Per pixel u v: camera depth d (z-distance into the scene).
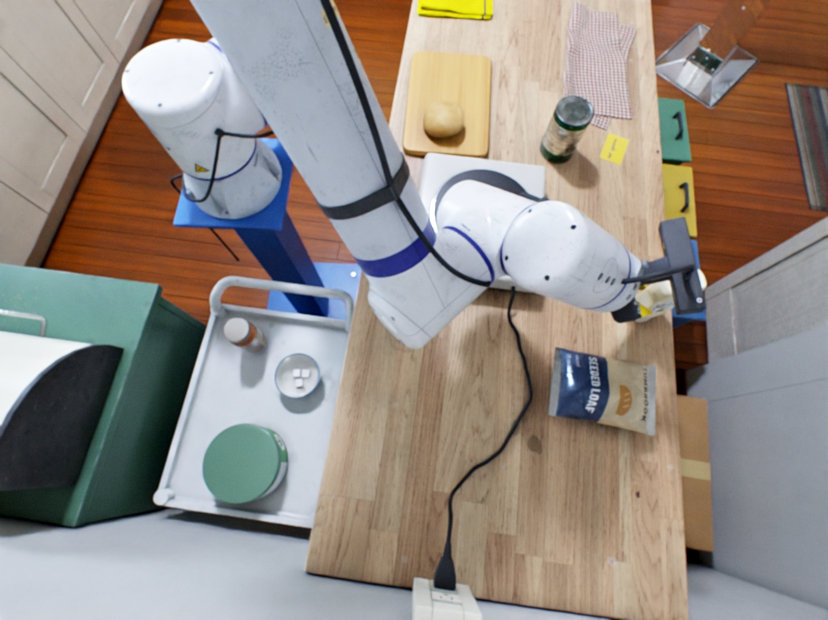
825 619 0.815
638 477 0.702
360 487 0.692
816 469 0.971
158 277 1.787
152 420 0.909
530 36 1.016
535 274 0.458
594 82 0.970
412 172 0.888
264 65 0.329
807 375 1.026
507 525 0.677
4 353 0.677
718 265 1.835
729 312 1.607
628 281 0.510
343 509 0.681
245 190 0.875
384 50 2.209
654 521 0.681
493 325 0.783
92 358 0.735
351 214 0.421
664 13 2.322
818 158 2.017
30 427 0.631
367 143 0.386
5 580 0.470
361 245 0.453
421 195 0.807
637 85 0.971
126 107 2.073
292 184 1.941
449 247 0.532
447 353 0.765
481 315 0.789
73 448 0.718
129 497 0.864
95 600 0.455
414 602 0.485
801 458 1.012
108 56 1.917
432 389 0.744
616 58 0.993
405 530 0.673
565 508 0.685
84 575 0.520
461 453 0.711
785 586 1.008
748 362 1.221
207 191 0.811
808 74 2.194
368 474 0.699
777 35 2.281
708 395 1.374
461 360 0.761
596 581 0.653
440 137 0.882
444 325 0.547
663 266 0.564
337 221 0.440
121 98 2.090
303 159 0.389
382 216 0.427
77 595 0.460
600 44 1.008
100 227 1.860
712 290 1.727
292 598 0.547
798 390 1.045
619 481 0.699
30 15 1.553
